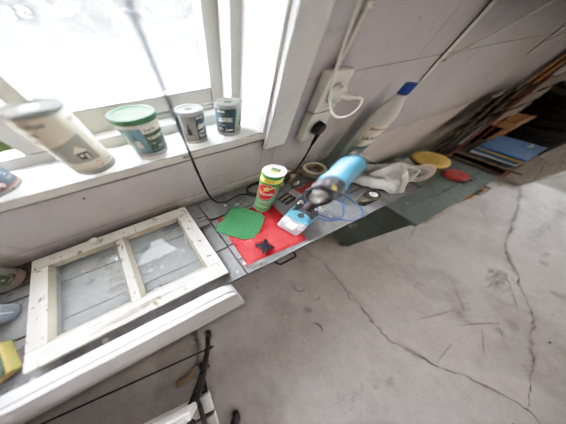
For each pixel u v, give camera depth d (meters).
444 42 0.402
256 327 0.928
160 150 0.337
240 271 0.395
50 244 0.408
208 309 0.338
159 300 0.334
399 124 0.710
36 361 0.280
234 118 0.348
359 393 0.764
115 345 0.292
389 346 0.864
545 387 0.762
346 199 0.527
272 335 0.904
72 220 0.372
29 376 0.290
